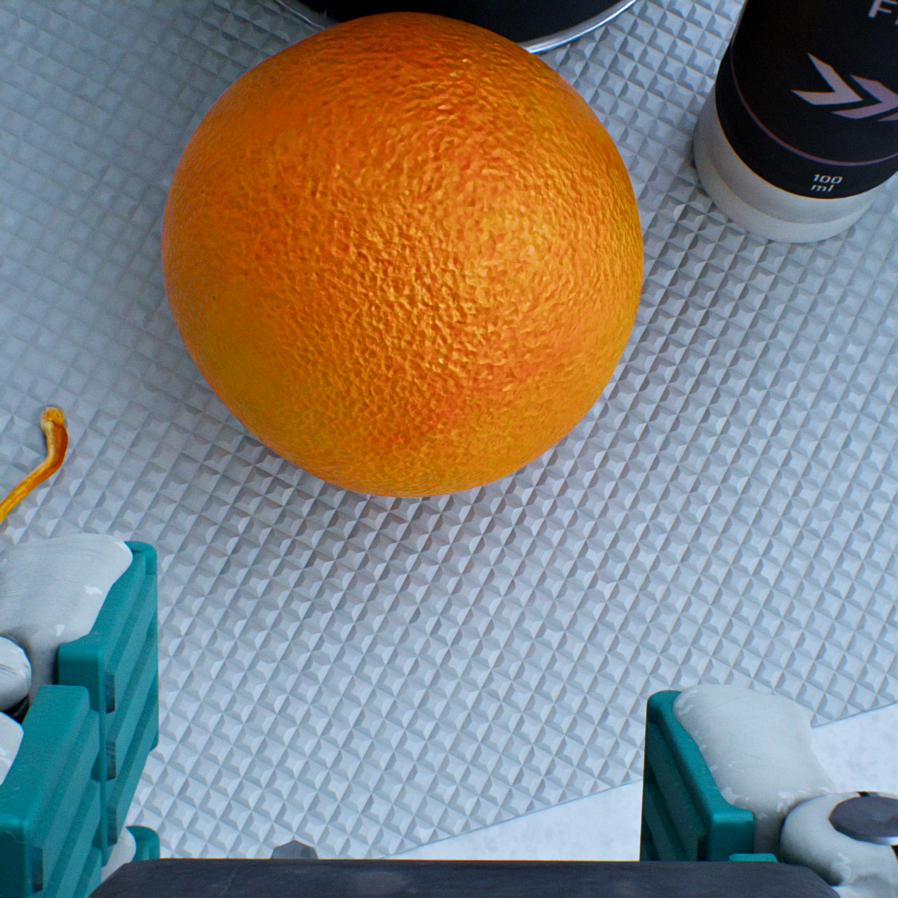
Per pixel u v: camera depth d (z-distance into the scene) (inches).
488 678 17.71
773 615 18.02
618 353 16.50
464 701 17.65
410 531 17.93
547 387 16.07
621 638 17.87
